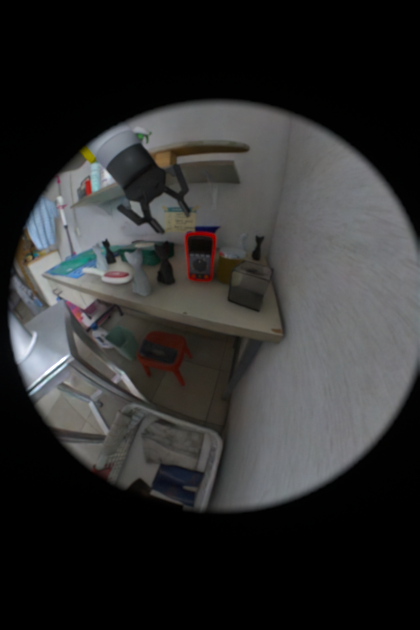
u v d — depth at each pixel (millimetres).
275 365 259
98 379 260
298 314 213
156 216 629
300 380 151
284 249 358
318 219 163
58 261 1040
